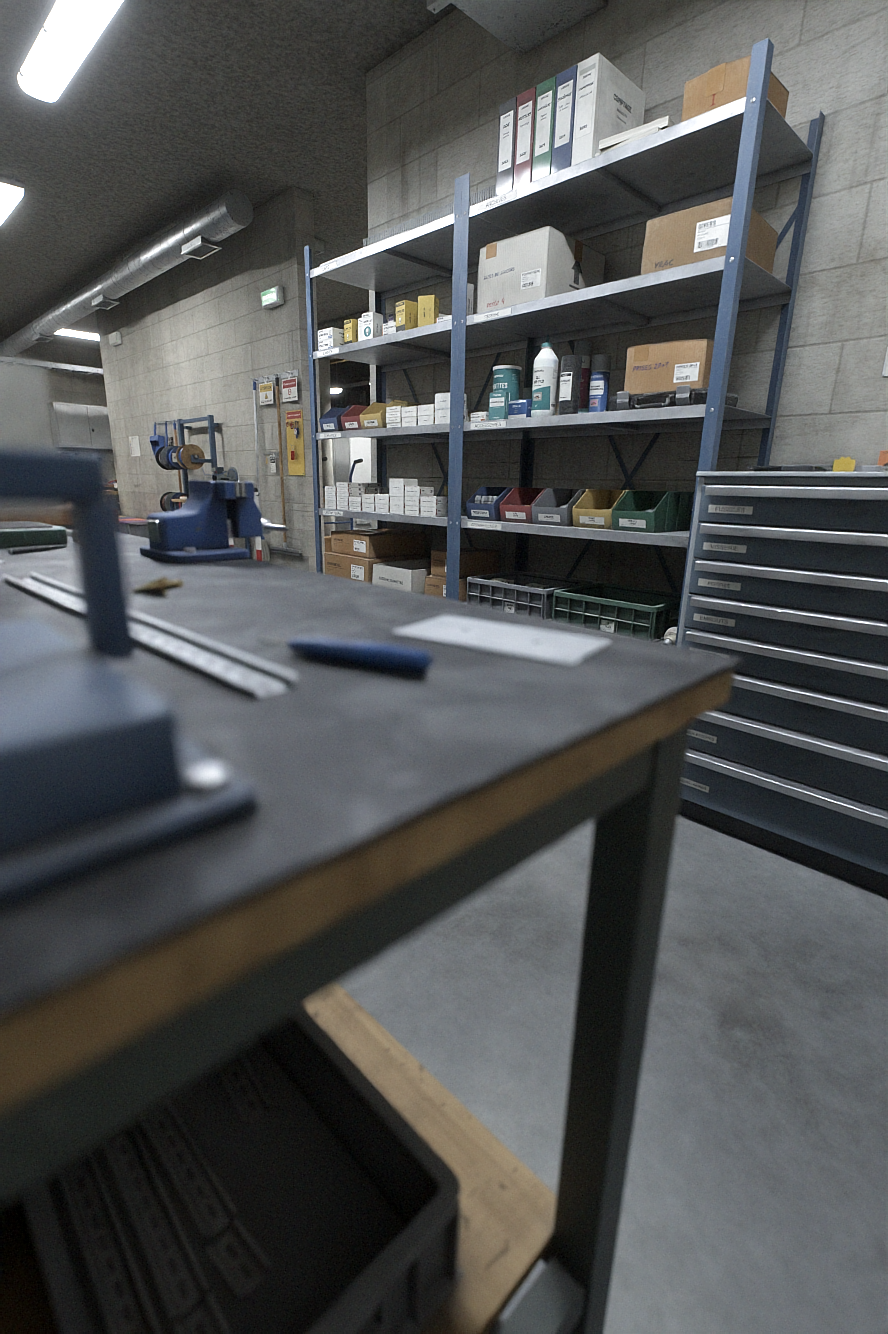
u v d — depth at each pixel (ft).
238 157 12.306
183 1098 2.525
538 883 5.176
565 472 8.448
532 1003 3.980
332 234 16.078
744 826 5.857
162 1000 0.642
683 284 6.035
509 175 6.977
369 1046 2.828
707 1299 2.547
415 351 9.053
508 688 1.343
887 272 5.653
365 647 1.444
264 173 12.931
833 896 5.082
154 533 3.281
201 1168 2.267
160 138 11.668
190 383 18.633
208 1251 2.007
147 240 16.728
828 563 4.856
